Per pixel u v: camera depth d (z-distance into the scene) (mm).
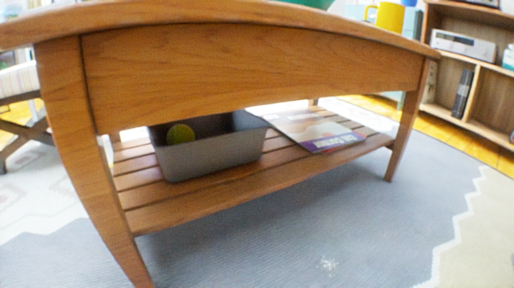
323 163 500
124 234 248
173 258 423
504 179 675
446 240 444
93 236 443
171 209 355
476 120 1141
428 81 1270
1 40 90
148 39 182
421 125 1241
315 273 404
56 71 142
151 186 405
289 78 287
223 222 525
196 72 222
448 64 1261
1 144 846
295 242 478
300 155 530
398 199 603
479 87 1060
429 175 717
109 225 231
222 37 219
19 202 490
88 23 126
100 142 205
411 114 557
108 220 228
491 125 1075
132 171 450
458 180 683
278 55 263
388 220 527
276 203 593
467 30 1044
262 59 255
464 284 323
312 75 305
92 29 134
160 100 215
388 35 310
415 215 537
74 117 167
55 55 136
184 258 426
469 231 456
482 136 1160
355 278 387
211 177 441
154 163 477
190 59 213
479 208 532
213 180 432
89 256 392
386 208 569
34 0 1677
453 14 1025
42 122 557
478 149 967
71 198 548
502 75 920
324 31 278
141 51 184
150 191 392
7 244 350
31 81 472
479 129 965
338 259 432
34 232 409
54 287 304
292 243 475
